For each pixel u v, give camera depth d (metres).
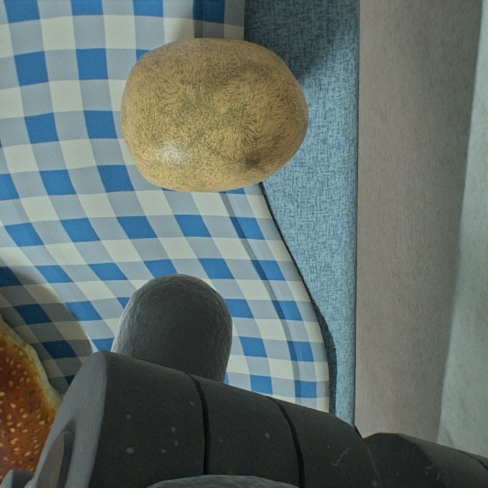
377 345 0.567
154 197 0.199
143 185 0.196
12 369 0.202
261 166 0.149
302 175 0.202
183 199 0.201
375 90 0.479
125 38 0.175
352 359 0.246
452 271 0.360
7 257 0.204
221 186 0.153
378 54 0.460
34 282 0.211
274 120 0.143
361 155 0.547
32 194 0.191
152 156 0.144
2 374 0.200
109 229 0.199
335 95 0.190
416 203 0.411
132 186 0.195
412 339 0.455
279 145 0.146
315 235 0.213
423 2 0.358
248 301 0.223
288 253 0.215
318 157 0.199
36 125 0.181
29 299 0.215
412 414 0.477
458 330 0.361
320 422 0.051
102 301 0.216
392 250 0.482
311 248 0.216
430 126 0.369
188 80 0.140
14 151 0.184
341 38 0.183
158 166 0.146
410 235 0.432
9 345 0.205
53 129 0.183
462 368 0.361
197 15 0.172
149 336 0.111
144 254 0.206
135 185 0.195
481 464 0.057
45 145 0.184
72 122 0.183
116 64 0.178
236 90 0.139
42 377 0.216
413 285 0.438
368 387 0.627
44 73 0.176
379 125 0.479
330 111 0.192
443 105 0.345
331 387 0.248
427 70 0.364
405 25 0.393
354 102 0.194
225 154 0.142
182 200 0.201
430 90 0.362
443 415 0.405
